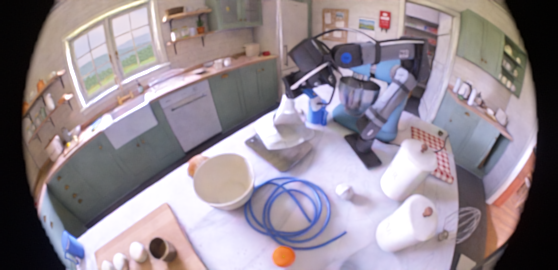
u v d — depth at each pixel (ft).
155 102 3.927
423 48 0.791
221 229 1.045
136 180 3.953
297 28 6.977
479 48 1.741
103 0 1.444
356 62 1.049
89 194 2.138
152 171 4.650
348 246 0.875
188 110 4.976
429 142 1.660
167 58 4.940
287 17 6.166
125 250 0.573
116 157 3.165
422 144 0.910
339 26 7.087
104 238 0.567
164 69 5.036
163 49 4.623
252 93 7.145
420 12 6.133
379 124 1.362
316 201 1.256
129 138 3.408
